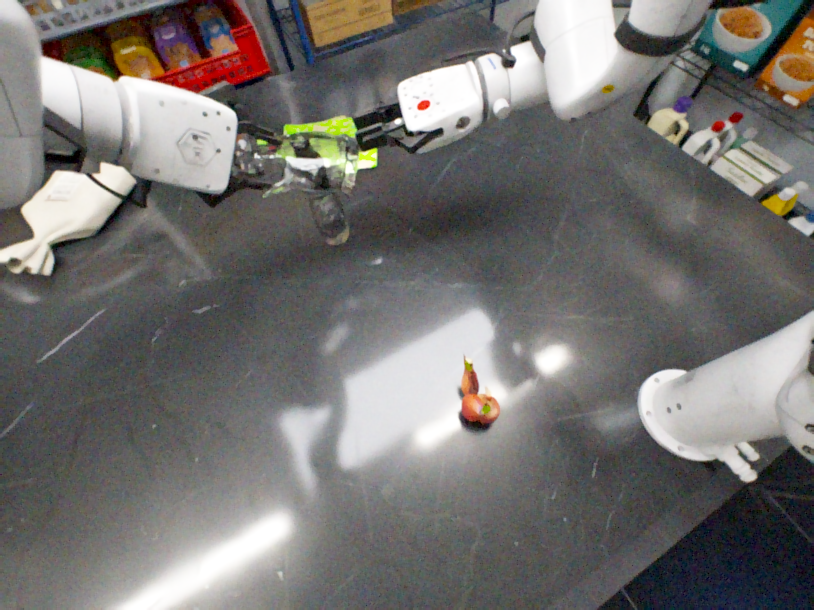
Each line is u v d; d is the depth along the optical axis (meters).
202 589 0.413
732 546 1.043
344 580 0.412
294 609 0.401
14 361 0.569
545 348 0.537
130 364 0.557
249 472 0.473
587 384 0.508
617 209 0.662
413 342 0.552
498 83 0.423
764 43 1.065
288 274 0.625
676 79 1.672
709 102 1.598
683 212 0.651
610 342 0.537
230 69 1.071
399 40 0.997
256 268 0.635
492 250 0.630
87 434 0.507
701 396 0.390
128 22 1.123
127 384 0.541
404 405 0.506
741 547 1.040
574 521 0.429
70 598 0.414
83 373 0.553
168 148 0.352
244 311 0.593
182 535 0.441
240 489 0.463
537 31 0.380
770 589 0.990
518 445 0.473
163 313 0.599
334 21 1.221
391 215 0.681
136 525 0.448
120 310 0.606
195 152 0.373
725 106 1.552
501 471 0.459
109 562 0.430
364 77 0.914
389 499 0.450
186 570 0.423
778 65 1.059
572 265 0.606
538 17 0.369
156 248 0.669
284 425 0.500
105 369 0.554
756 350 0.332
